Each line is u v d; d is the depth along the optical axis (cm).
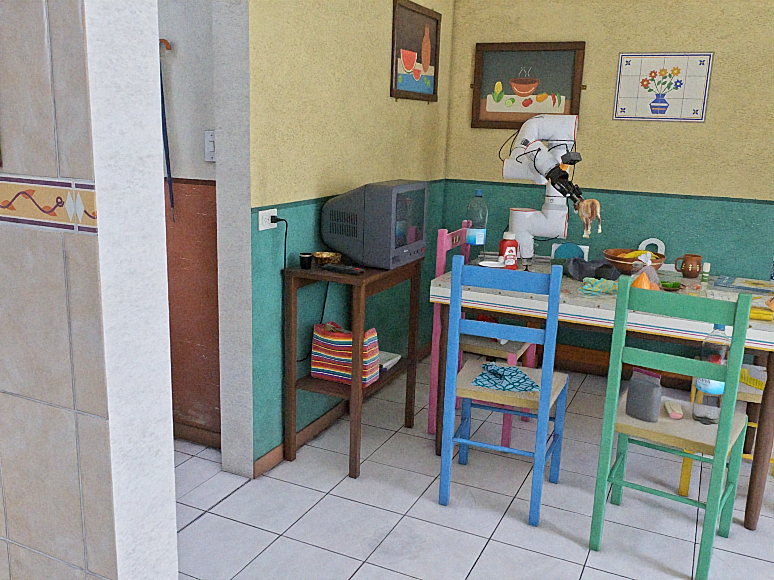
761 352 240.6
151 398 123.4
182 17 266.9
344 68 299.3
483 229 301.5
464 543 238.6
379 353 316.8
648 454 309.1
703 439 218.2
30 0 104.3
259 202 256.4
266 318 270.2
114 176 109.5
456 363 249.6
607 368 403.7
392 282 288.4
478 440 317.1
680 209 372.0
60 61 104.1
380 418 337.0
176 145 279.7
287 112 265.2
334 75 292.7
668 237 377.2
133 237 114.7
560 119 310.1
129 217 113.4
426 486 275.3
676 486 282.0
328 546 234.3
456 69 408.5
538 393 251.4
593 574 224.4
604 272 284.3
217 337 289.6
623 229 386.2
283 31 256.3
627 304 217.1
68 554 125.7
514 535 244.3
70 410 118.2
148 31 112.0
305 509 256.1
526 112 395.1
